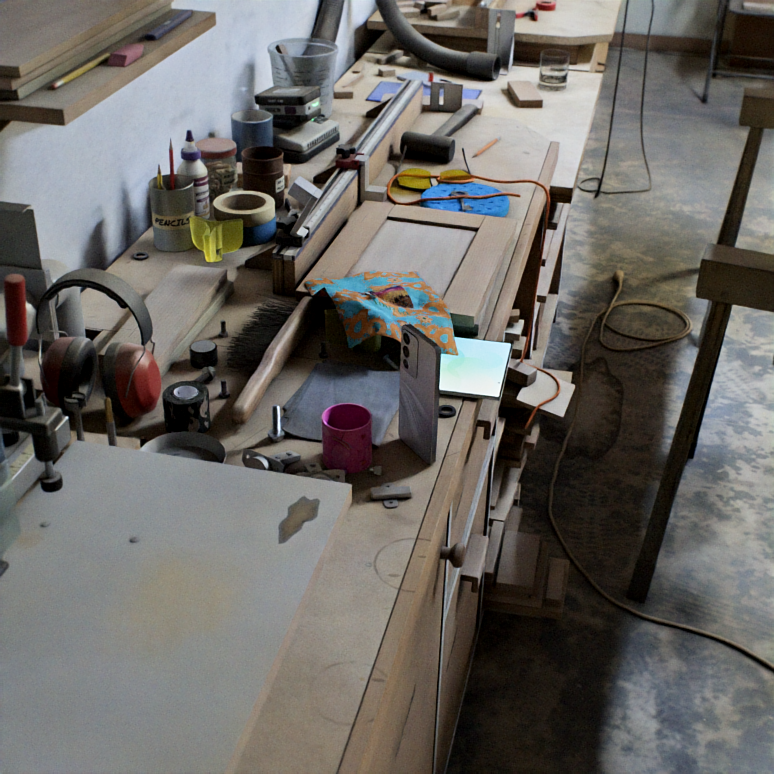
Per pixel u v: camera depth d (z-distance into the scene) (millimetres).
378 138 2243
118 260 1904
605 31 3289
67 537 1164
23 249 1495
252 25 2515
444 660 1795
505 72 3220
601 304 3765
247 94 2544
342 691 1094
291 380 1585
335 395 1545
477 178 2218
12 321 1069
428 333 1639
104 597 1088
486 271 1811
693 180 4759
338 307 1623
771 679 2336
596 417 3164
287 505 1218
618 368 3408
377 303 1651
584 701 2273
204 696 984
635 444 3062
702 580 2594
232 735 948
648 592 2537
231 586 1106
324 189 2008
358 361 1635
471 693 2285
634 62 6288
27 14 1439
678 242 4210
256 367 1614
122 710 969
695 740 2194
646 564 2515
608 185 4688
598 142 5140
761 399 3274
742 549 2692
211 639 1044
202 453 1422
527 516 2782
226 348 1658
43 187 1719
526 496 2852
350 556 1265
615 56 6385
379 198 2118
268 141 2265
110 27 1450
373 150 2198
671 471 2485
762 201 4575
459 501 1695
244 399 1473
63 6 1479
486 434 1712
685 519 2786
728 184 4728
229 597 1092
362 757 1028
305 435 1464
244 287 1829
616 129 5301
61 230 1792
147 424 1483
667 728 2218
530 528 2742
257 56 2574
